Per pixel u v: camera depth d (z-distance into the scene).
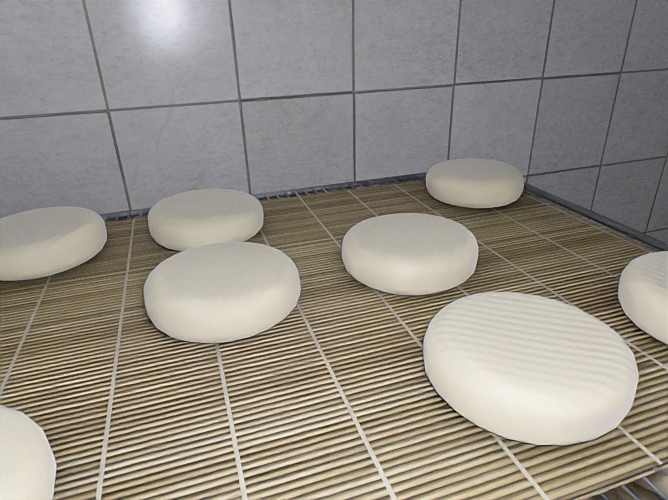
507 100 0.708
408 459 0.220
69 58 0.514
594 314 0.322
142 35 0.527
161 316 0.295
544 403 0.211
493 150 0.736
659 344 0.291
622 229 0.466
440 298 0.345
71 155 0.552
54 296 0.362
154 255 0.422
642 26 0.731
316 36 0.585
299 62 0.591
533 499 0.200
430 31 0.628
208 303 0.290
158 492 0.208
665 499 0.205
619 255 0.399
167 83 0.554
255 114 0.600
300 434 0.235
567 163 0.793
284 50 0.580
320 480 0.211
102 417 0.249
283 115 0.612
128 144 0.567
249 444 0.230
